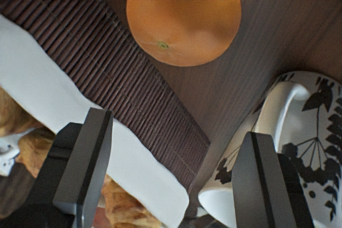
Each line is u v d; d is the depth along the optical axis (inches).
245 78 10.36
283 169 3.93
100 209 18.72
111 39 10.35
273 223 3.14
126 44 10.80
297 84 7.20
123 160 10.87
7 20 7.85
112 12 10.33
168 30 6.88
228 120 12.78
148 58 11.60
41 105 8.66
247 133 4.23
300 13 7.71
